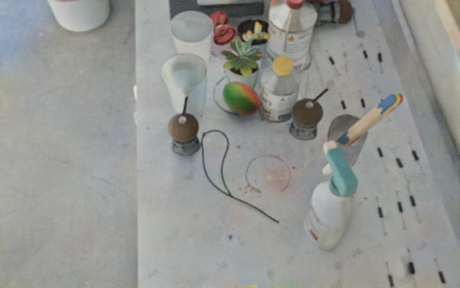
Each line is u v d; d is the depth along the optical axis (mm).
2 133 2135
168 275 929
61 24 2446
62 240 1896
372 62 1201
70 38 2417
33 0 2544
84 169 2053
